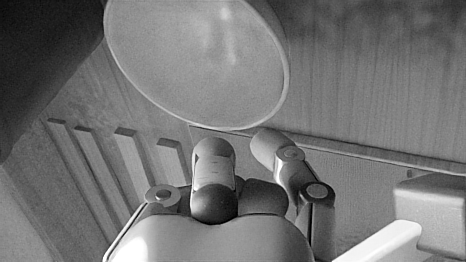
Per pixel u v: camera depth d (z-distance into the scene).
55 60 0.409
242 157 0.506
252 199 0.234
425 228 0.144
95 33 0.450
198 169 0.203
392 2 0.355
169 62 0.422
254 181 0.240
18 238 0.657
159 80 0.421
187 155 0.560
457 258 0.137
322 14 0.381
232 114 0.410
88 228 0.734
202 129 0.499
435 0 0.343
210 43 0.420
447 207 0.137
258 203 0.234
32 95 0.394
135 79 0.411
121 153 0.585
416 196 0.145
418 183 0.148
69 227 0.696
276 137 0.267
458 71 0.373
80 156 0.633
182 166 0.563
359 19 0.373
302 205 0.235
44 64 0.400
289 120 0.468
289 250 0.170
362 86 0.413
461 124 0.403
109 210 0.707
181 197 0.232
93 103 0.557
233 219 0.177
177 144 0.546
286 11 0.390
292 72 0.429
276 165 0.260
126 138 0.561
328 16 0.380
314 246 0.208
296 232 0.178
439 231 0.140
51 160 0.643
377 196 0.474
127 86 0.518
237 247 0.168
